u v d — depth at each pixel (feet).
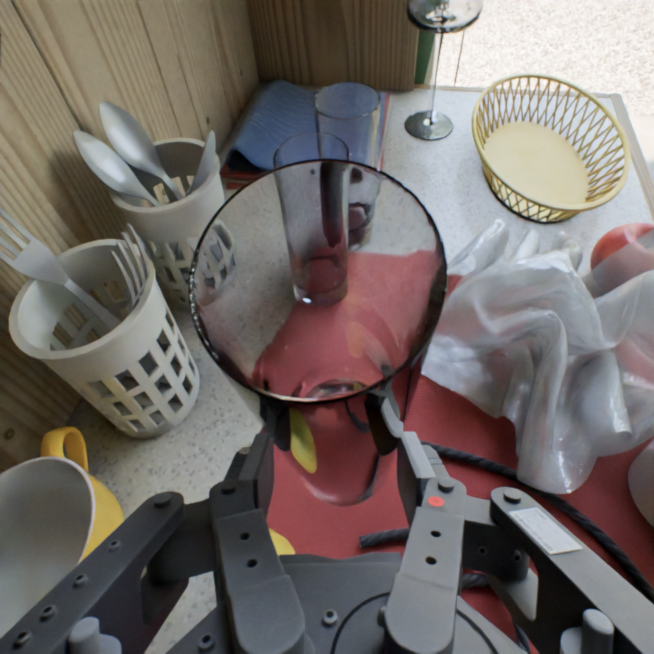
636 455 1.112
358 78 2.243
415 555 0.296
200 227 1.209
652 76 8.014
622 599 0.283
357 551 1.017
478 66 8.665
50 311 1.033
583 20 9.541
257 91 2.323
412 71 2.159
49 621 0.268
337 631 0.261
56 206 1.118
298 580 0.301
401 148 1.947
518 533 0.354
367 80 2.241
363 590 0.292
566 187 1.713
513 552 0.378
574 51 8.756
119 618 0.306
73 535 1.056
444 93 2.207
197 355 1.361
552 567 0.315
